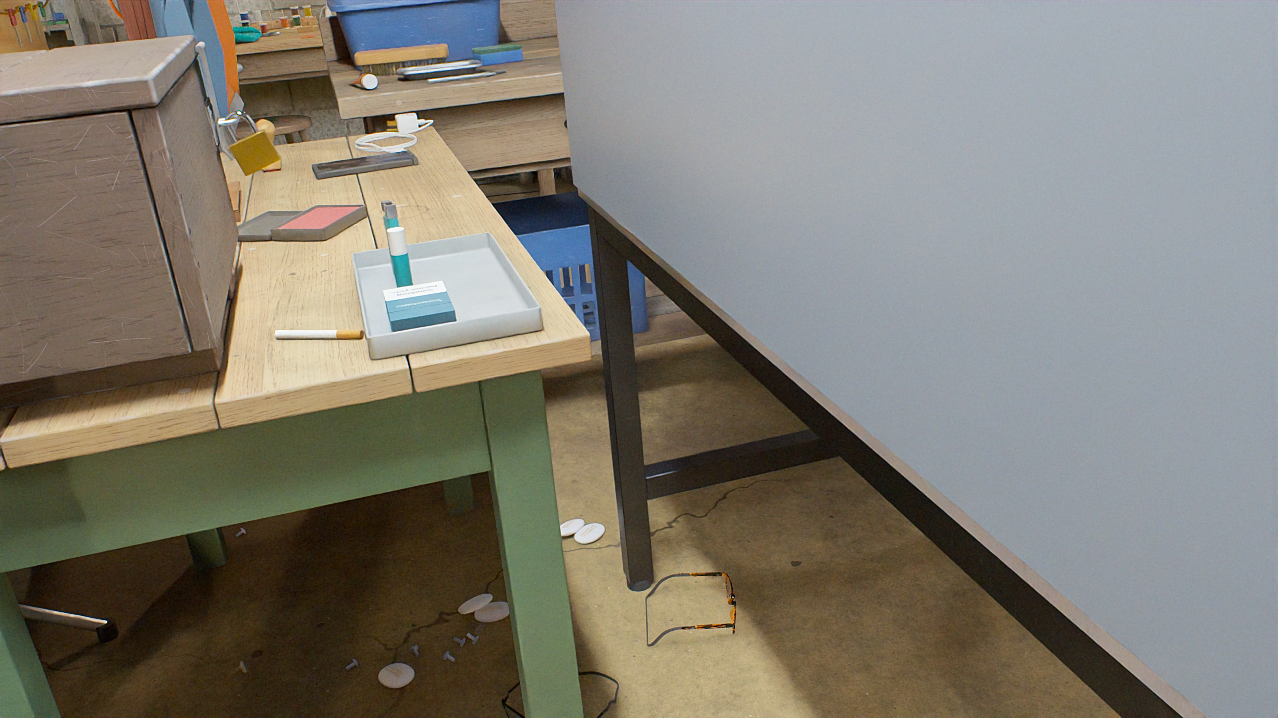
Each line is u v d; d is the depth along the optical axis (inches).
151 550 82.22
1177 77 17.42
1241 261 16.87
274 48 148.88
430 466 37.60
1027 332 22.65
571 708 43.13
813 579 72.22
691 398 100.47
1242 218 16.70
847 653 64.88
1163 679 20.54
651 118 45.51
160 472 34.76
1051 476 22.79
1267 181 16.12
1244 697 18.58
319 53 152.35
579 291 94.46
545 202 103.72
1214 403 17.97
